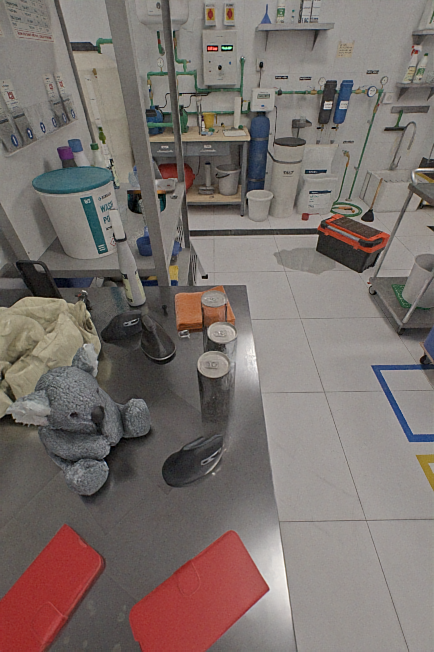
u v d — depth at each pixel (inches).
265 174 134.62
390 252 106.27
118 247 28.38
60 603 14.56
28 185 35.82
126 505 18.25
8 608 14.45
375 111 117.99
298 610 38.76
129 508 18.13
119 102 103.65
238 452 20.58
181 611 14.31
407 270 97.57
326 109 116.00
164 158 132.64
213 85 114.94
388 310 82.82
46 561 15.77
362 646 36.37
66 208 32.93
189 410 23.03
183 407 23.23
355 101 119.01
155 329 25.98
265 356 70.87
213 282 93.74
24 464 20.14
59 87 43.08
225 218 129.29
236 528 17.31
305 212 129.55
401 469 51.57
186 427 21.99
